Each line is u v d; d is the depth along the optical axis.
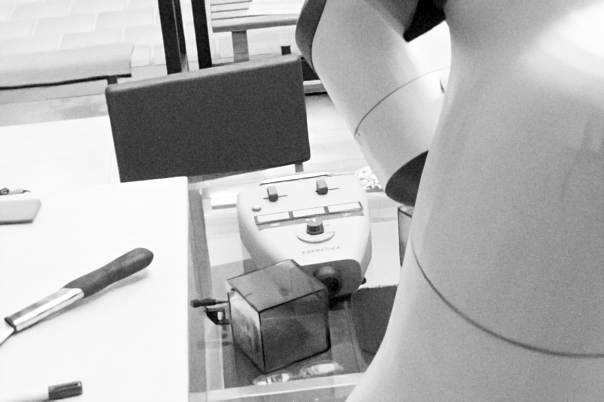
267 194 1.439
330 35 0.810
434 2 0.426
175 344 1.281
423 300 0.448
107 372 1.243
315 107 4.240
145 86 2.214
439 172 0.420
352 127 0.815
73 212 1.585
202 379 1.508
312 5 0.817
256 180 1.655
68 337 1.310
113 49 4.953
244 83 2.264
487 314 0.419
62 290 1.360
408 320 0.465
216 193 1.653
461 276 0.420
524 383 0.432
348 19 0.800
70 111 4.379
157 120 2.241
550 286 0.399
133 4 5.525
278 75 2.277
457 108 0.406
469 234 0.408
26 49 5.053
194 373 1.349
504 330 0.419
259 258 1.366
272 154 2.325
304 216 1.385
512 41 0.384
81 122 4.276
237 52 3.827
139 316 1.338
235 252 3.328
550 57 0.374
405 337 0.470
